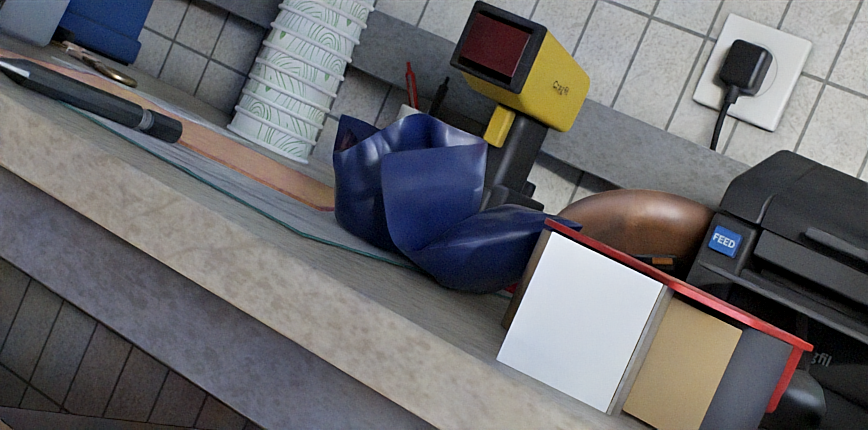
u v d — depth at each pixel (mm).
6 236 719
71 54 1265
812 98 1266
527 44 1130
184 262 615
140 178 635
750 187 985
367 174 758
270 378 625
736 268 977
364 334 564
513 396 528
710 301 549
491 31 1147
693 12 1336
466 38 1158
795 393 662
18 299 1696
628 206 1035
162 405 1563
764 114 1275
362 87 1506
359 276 625
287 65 1262
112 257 682
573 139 1316
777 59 1278
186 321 653
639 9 1364
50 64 1003
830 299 966
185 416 1545
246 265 598
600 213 1043
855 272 939
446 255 718
